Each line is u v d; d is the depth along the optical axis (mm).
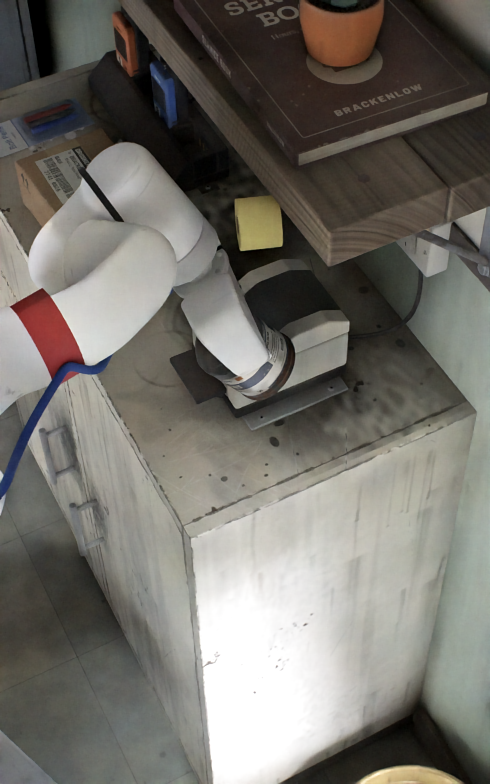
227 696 1787
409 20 1272
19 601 2419
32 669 2326
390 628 1897
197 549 1465
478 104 1208
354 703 2040
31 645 2358
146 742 2232
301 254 1740
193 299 1192
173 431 1544
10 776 1459
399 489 1601
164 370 1608
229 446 1528
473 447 1607
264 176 1197
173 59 1312
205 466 1509
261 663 1765
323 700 1968
